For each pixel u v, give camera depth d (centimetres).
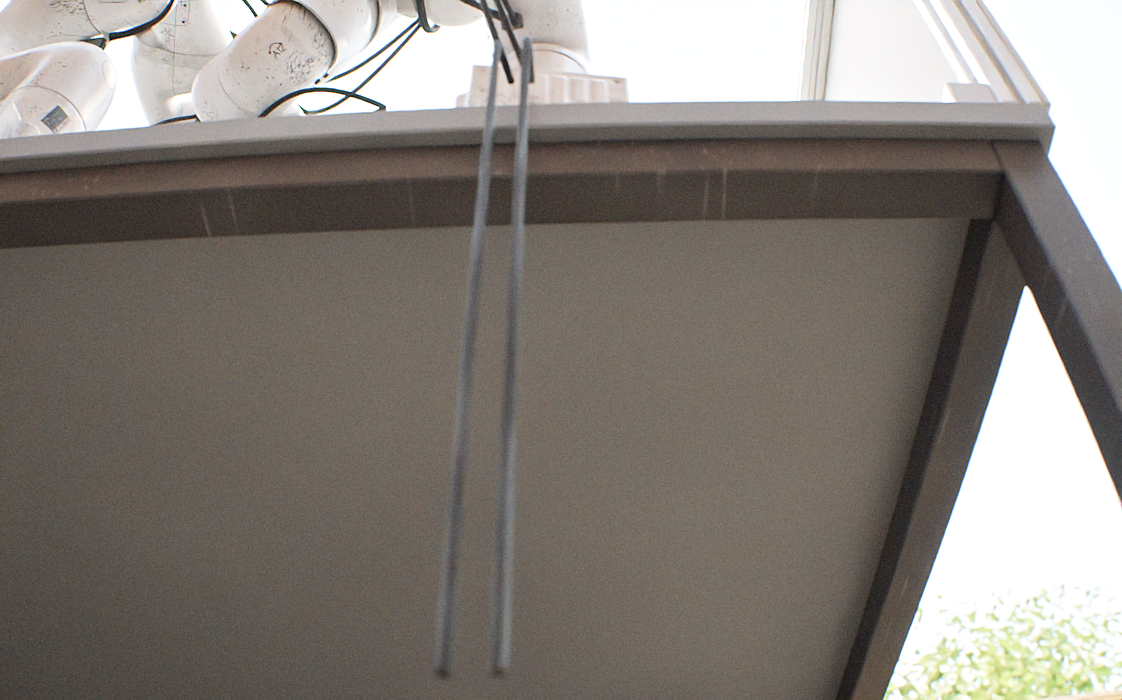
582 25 87.3
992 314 69.3
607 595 96.1
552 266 71.4
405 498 87.1
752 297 73.1
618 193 63.2
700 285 72.4
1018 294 68.1
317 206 63.8
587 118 64.7
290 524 89.6
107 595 97.6
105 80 90.1
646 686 106.9
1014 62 69.3
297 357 76.8
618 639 101.0
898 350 76.3
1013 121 63.8
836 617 99.0
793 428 81.7
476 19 104.5
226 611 98.7
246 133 65.2
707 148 63.8
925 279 71.9
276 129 65.4
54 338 75.6
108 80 90.6
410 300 73.3
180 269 71.4
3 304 73.4
